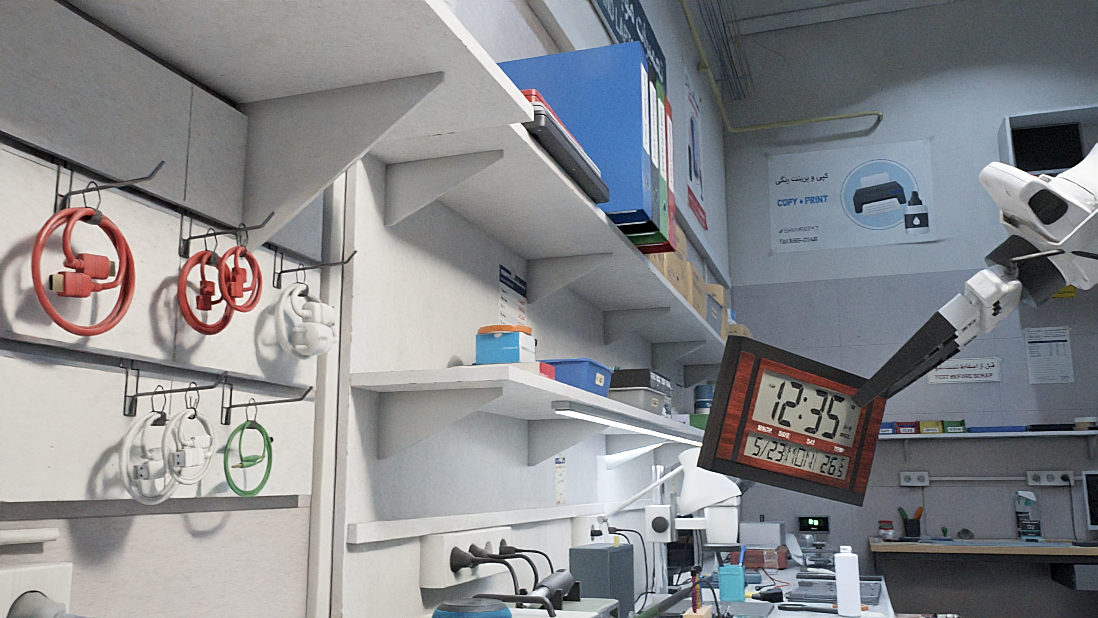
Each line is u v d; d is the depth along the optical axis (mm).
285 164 983
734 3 5409
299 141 982
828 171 5331
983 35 5184
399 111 948
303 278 1095
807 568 3245
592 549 1721
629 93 1641
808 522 4957
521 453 1776
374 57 909
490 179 1382
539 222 1612
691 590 1523
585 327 2270
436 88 941
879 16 5394
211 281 885
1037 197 723
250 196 991
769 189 5426
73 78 781
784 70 5523
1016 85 5080
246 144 1005
